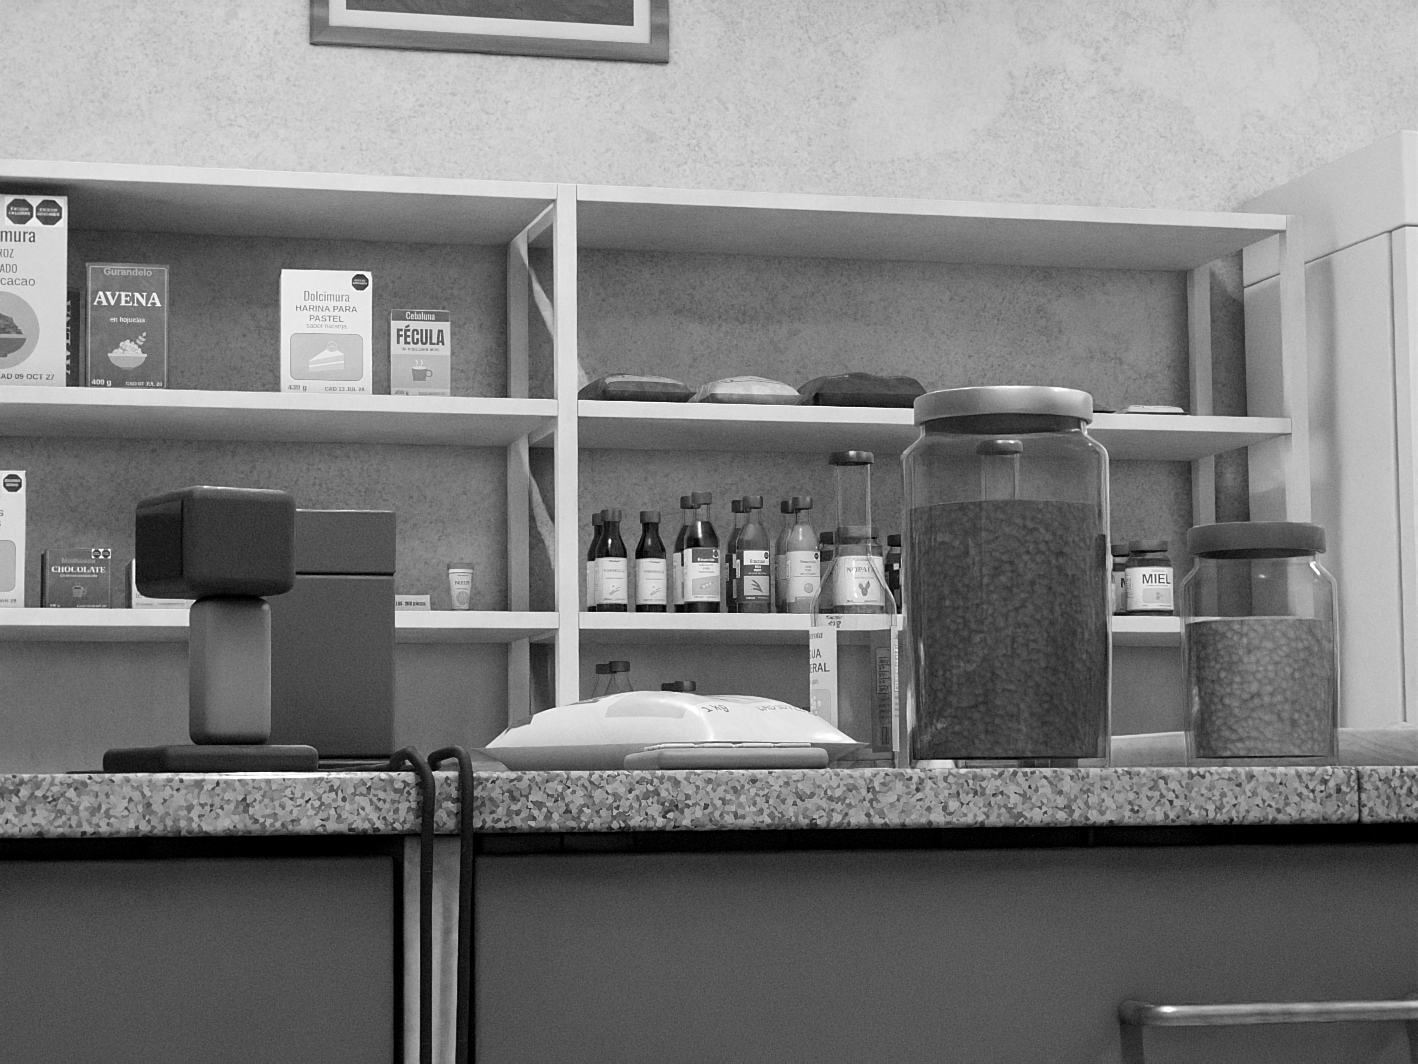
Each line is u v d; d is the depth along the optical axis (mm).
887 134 5278
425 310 4651
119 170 4517
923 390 4847
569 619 4628
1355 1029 1622
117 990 1462
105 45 4949
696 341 5157
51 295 4507
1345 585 4990
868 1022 1555
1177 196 5406
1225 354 5402
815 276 5221
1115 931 1593
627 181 5152
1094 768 1582
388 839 1553
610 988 1523
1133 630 4858
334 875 1493
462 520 5027
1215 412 5387
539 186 4677
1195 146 5423
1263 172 5453
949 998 1567
